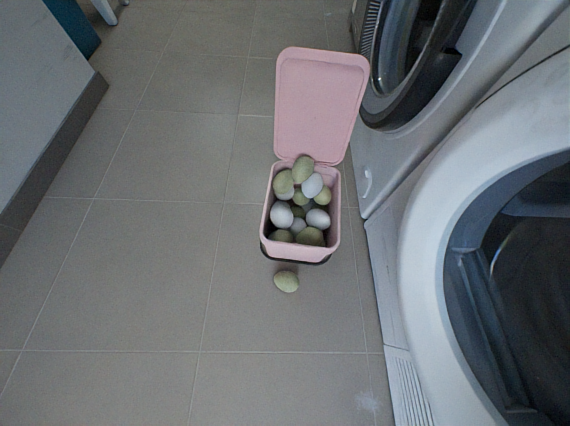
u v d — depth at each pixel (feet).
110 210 2.385
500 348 1.047
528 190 1.247
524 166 0.897
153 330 1.904
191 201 2.488
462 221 1.166
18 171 2.202
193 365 1.808
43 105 2.412
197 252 2.227
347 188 2.669
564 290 1.511
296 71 1.504
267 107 3.242
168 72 3.489
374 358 1.894
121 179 2.566
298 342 1.919
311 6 4.736
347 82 1.523
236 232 2.345
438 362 1.062
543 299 1.488
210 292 2.065
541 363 1.292
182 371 1.787
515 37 0.860
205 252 2.232
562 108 0.604
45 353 1.794
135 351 1.835
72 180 2.527
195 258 2.199
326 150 1.929
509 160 0.795
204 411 1.683
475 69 1.027
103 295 2.007
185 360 1.821
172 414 1.666
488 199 1.079
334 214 1.932
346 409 1.731
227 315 1.986
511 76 0.881
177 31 4.032
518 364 0.998
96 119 2.965
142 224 2.331
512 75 0.877
